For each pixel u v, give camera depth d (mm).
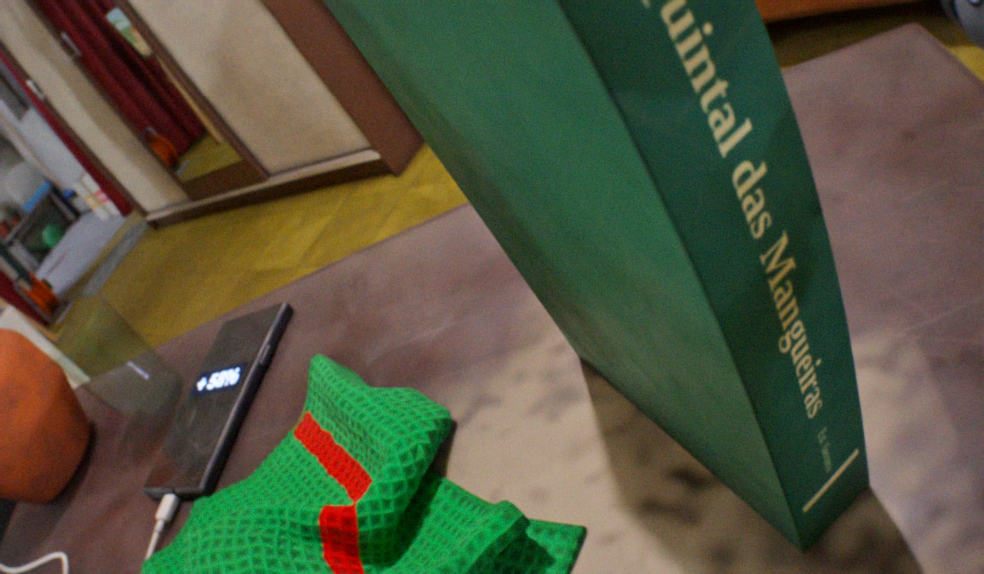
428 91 171
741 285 113
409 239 450
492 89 127
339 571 249
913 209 243
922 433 182
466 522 251
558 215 154
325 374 342
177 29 1992
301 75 1931
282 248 2171
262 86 2051
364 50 200
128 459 456
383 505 259
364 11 163
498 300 354
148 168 2898
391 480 265
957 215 227
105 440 502
